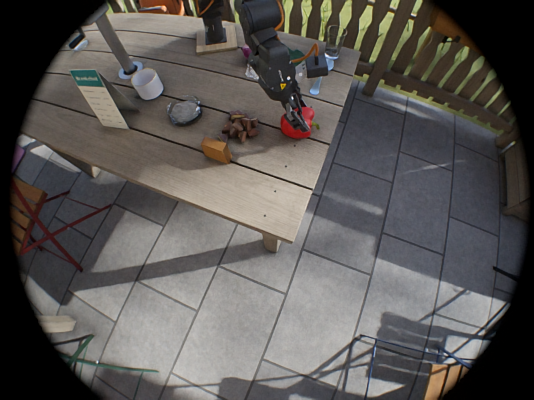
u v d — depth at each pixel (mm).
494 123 1357
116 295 1179
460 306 1124
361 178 1404
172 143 626
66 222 1331
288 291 1183
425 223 1296
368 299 1160
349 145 1489
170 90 699
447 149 1475
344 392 1006
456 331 1079
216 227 1309
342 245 1262
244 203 561
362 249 1252
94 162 612
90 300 1167
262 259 1242
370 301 1156
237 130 612
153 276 1216
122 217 1338
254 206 558
